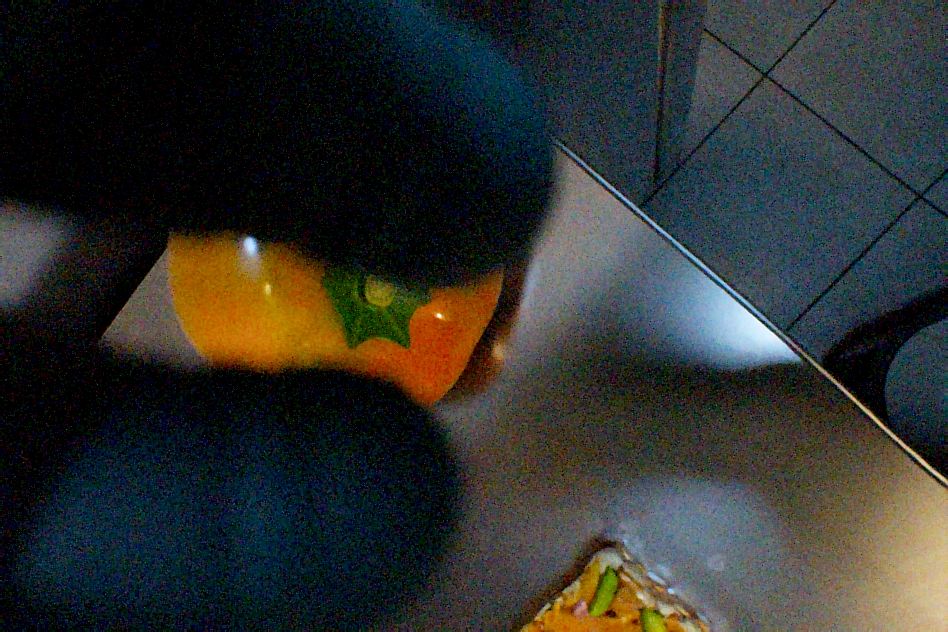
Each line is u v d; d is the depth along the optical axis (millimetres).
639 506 150
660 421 149
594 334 154
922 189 848
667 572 147
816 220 891
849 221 877
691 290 148
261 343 112
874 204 867
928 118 848
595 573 141
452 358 137
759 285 913
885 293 859
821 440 138
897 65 862
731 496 143
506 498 160
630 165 700
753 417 142
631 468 151
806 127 899
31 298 198
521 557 158
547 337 158
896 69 863
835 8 890
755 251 917
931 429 651
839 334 877
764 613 140
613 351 153
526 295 160
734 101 932
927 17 855
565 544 155
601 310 154
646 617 135
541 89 372
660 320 150
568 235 157
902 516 132
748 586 141
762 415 142
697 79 950
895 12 866
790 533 139
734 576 142
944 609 129
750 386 143
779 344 141
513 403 160
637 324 151
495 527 161
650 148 711
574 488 155
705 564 144
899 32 864
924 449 667
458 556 164
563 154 158
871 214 868
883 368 709
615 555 139
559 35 337
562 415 156
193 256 108
